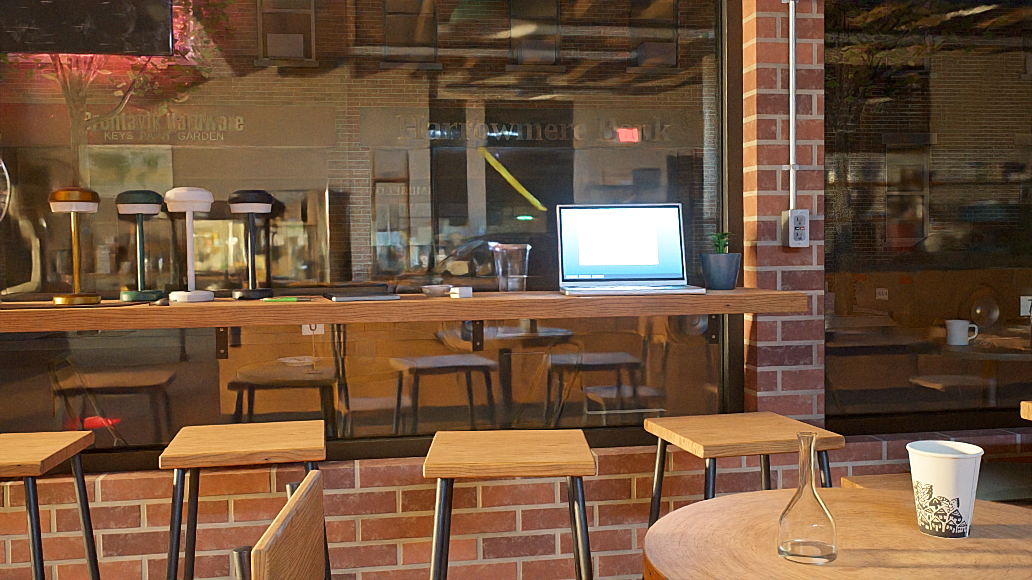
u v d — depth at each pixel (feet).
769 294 7.375
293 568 3.457
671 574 3.568
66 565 7.779
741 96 8.900
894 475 8.887
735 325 8.966
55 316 6.529
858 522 4.203
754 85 8.647
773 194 8.672
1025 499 7.856
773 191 8.671
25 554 7.725
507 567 8.383
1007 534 4.002
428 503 8.249
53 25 7.661
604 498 8.507
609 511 8.519
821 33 8.695
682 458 8.614
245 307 6.734
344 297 7.048
